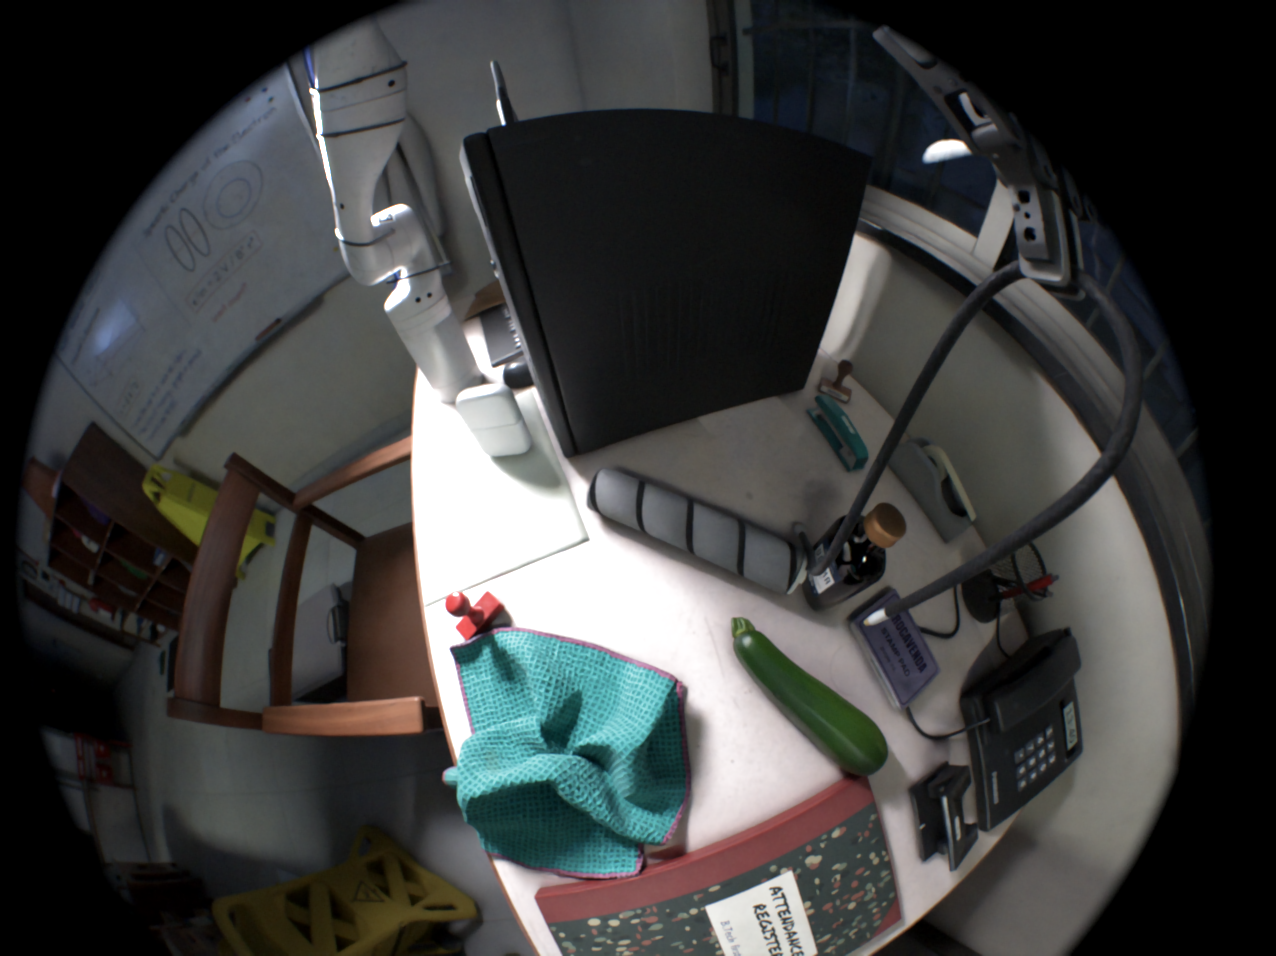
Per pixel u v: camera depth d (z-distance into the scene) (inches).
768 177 5.90
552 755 9.91
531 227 6.51
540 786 10.24
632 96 14.16
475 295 26.70
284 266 23.71
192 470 37.58
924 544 12.76
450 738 11.72
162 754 34.71
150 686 45.40
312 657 34.04
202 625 12.49
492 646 12.75
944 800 6.65
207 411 32.25
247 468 18.12
